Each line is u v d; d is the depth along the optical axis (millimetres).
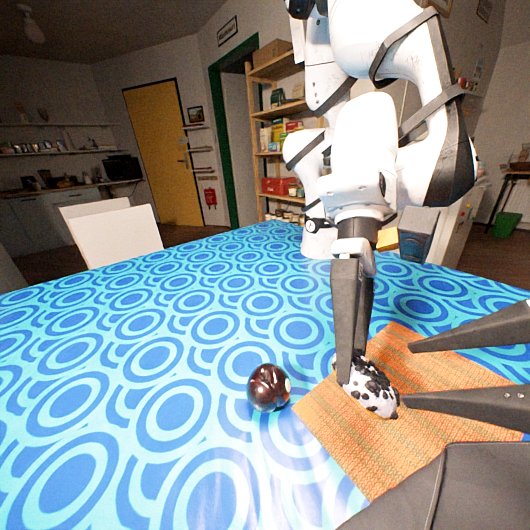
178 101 3110
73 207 1809
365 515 223
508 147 2706
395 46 305
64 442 314
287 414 328
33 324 552
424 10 286
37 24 2305
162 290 655
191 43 2753
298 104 1553
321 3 370
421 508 222
